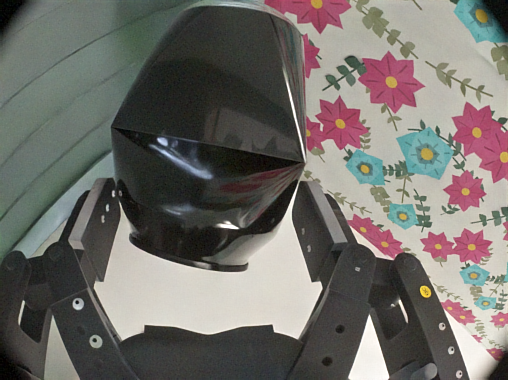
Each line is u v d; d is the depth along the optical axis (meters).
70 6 0.445
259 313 0.347
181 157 0.107
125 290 0.323
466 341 0.363
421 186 0.295
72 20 0.490
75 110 0.738
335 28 0.239
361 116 0.296
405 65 0.217
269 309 0.352
